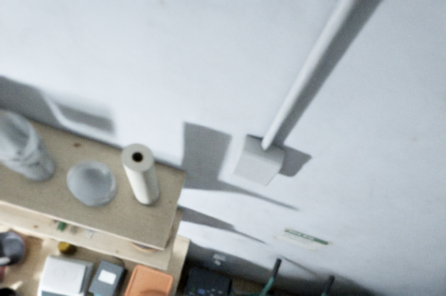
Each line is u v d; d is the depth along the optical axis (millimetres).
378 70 332
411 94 351
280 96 414
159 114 528
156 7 323
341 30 298
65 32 386
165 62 402
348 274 1383
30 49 432
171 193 726
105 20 354
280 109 422
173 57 390
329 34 287
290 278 1905
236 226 1091
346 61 332
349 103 393
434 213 620
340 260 1181
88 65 442
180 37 356
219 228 1176
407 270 1076
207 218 1084
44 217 907
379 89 358
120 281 1359
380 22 279
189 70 407
